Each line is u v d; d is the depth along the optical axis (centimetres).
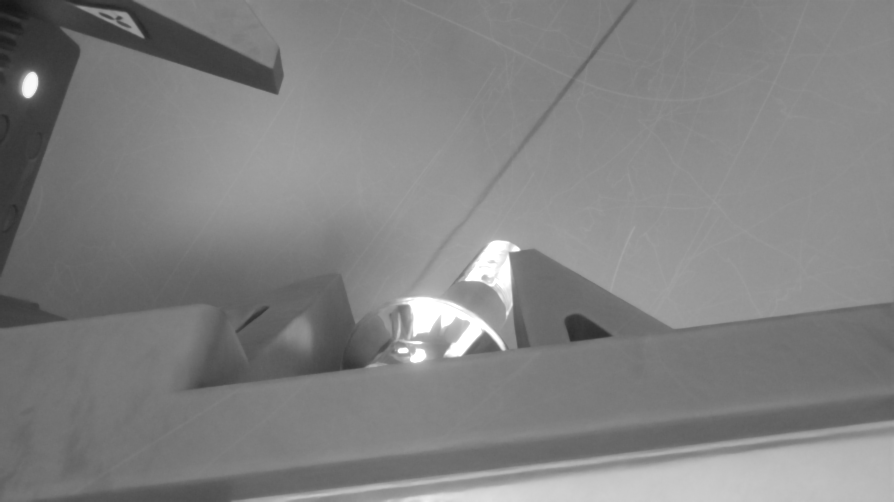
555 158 27.9
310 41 29.3
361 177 28.1
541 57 28.7
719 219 27.1
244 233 27.9
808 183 27.2
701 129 27.8
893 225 26.8
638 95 28.2
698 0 28.9
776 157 27.5
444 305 7.7
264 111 28.8
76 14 10.3
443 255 27.3
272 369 5.8
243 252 27.7
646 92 28.2
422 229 27.6
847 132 27.5
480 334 7.7
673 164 27.6
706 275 26.7
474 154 28.1
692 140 27.8
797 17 28.5
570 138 28.0
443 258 27.3
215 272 27.6
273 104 28.9
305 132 28.6
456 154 28.1
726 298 26.5
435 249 27.4
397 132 28.4
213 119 28.9
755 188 27.3
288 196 28.1
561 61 28.6
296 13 29.6
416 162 28.1
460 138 28.2
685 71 28.3
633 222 27.2
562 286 8.5
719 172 27.5
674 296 26.6
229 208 28.1
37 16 11.1
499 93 28.5
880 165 27.2
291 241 27.7
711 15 28.7
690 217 27.2
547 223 27.4
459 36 29.1
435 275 27.2
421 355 7.3
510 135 28.1
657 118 28.0
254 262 27.6
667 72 28.3
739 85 28.1
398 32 29.2
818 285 26.5
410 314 7.8
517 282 8.7
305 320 7.1
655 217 27.2
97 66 29.6
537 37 28.9
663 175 27.5
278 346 6.1
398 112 28.5
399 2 29.5
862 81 27.9
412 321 7.7
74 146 28.9
